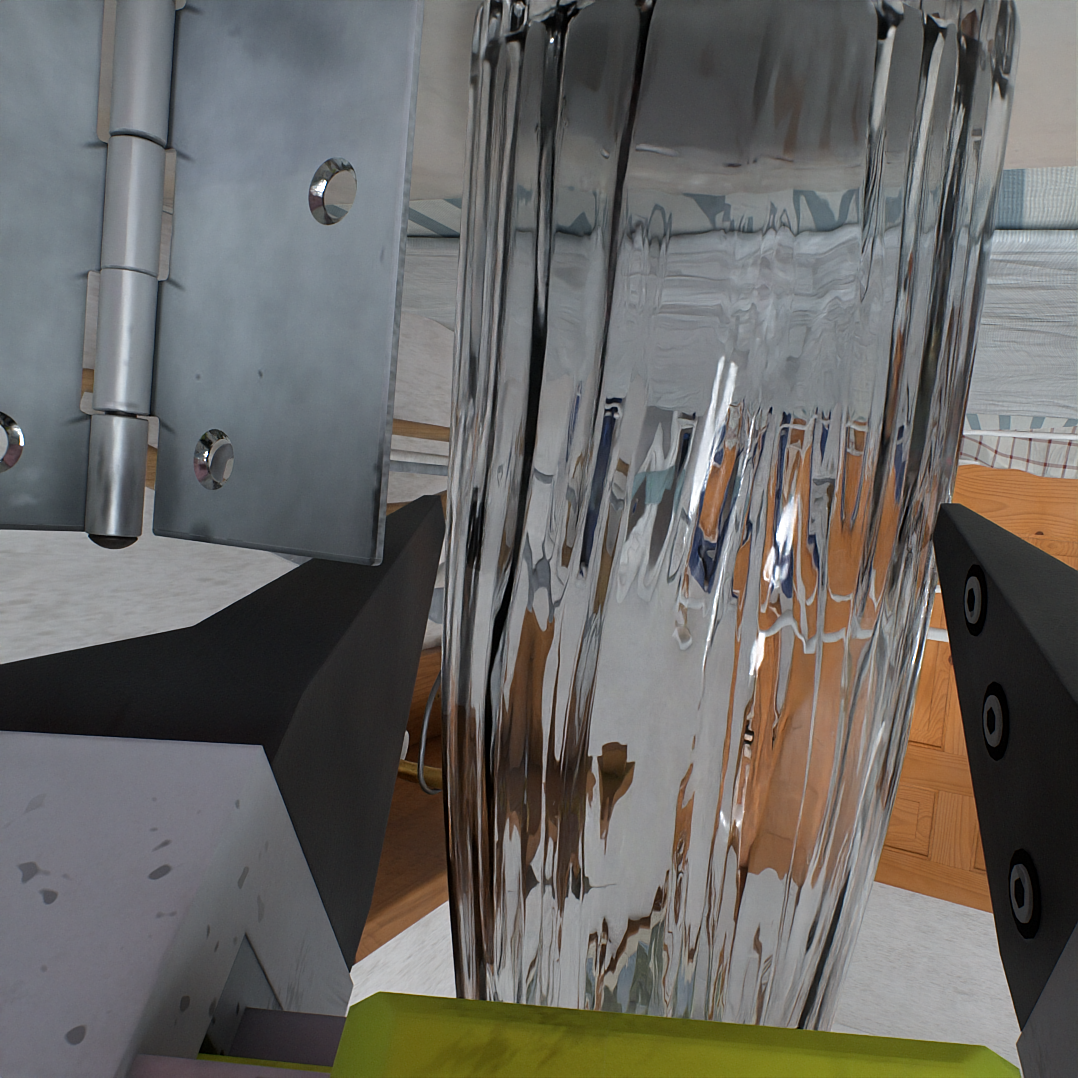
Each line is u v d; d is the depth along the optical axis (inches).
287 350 4.28
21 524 4.48
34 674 3.68
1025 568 4.25
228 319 4.50
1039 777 3.57
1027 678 3.72
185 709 3.46
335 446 4.12
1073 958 3.24
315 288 4.20
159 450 4.76
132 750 3.19
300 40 4.26
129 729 3.40
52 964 2.61
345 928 4.01
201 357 4.60
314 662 3.69
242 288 4.45
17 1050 2.43
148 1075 2.42
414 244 11.69
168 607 22.21
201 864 2.83
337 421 4.12
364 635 4.16
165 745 3.20
